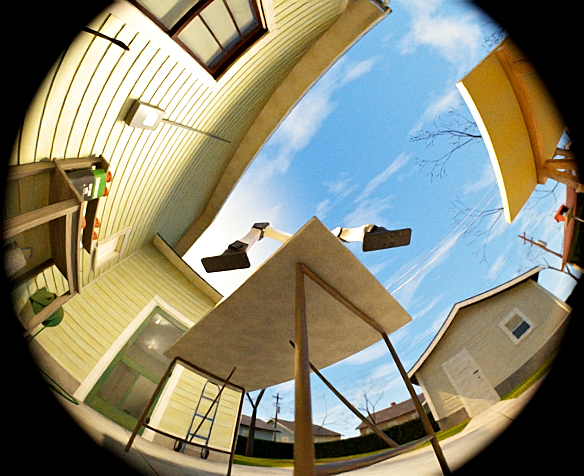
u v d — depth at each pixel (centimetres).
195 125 179.0
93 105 55.9
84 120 56.7
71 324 110.6
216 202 518.2
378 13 130.5
